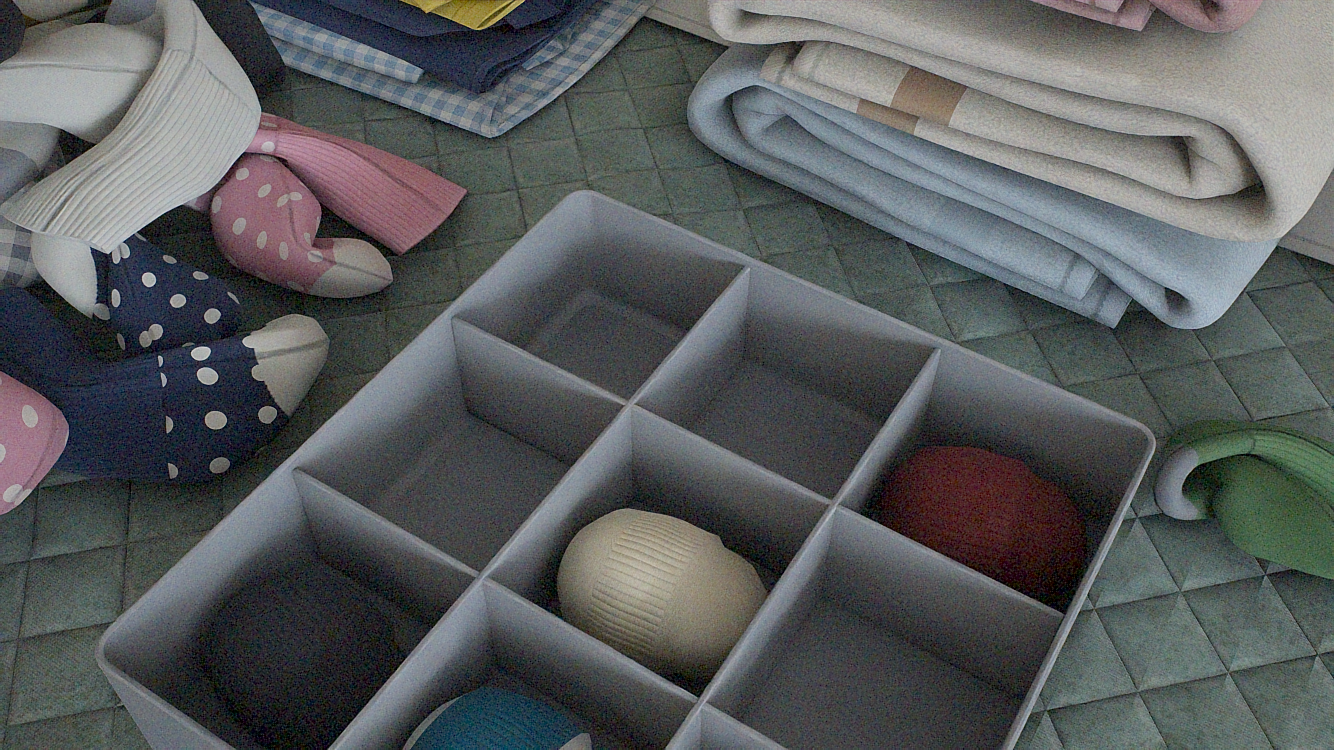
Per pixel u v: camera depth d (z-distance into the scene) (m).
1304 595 0.587
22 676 0.550
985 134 0.646
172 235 0.736
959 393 0.591
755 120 0.753
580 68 0.835
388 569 0.541
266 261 0.679
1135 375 0.677
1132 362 0.683
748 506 0.554
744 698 0.518
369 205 0.720
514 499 0.604
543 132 0.804
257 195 0.692
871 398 0.627
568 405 0.581
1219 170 0.607
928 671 0.545
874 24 0.646
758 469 0.533
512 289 0.629
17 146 0.639
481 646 0.521
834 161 0.734
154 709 0.462
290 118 0.809
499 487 0.608
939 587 0.516
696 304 0.654
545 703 0.534
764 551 0.570
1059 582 0.536
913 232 0.723
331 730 0.481
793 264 0.730
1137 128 0.612
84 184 0.609
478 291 0.601
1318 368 0.679
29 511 0.609
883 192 0.721
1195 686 0.556
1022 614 0.498
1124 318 0.705
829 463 0.619
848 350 0.614
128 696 0.472
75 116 0.641
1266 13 0.627
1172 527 0.613
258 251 0.681
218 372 0.593
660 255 0.645
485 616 0.512
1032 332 0.698
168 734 0.477
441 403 0.614
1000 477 0.548
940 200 0.713
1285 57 0.614
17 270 0.655
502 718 0.475
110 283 0.622
